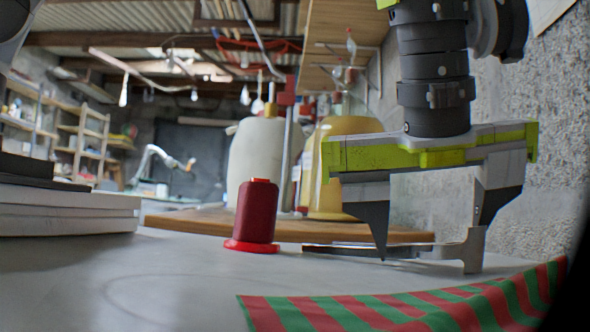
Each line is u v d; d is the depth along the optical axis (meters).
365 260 0.317
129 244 0.347
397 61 0.884
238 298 0.184
